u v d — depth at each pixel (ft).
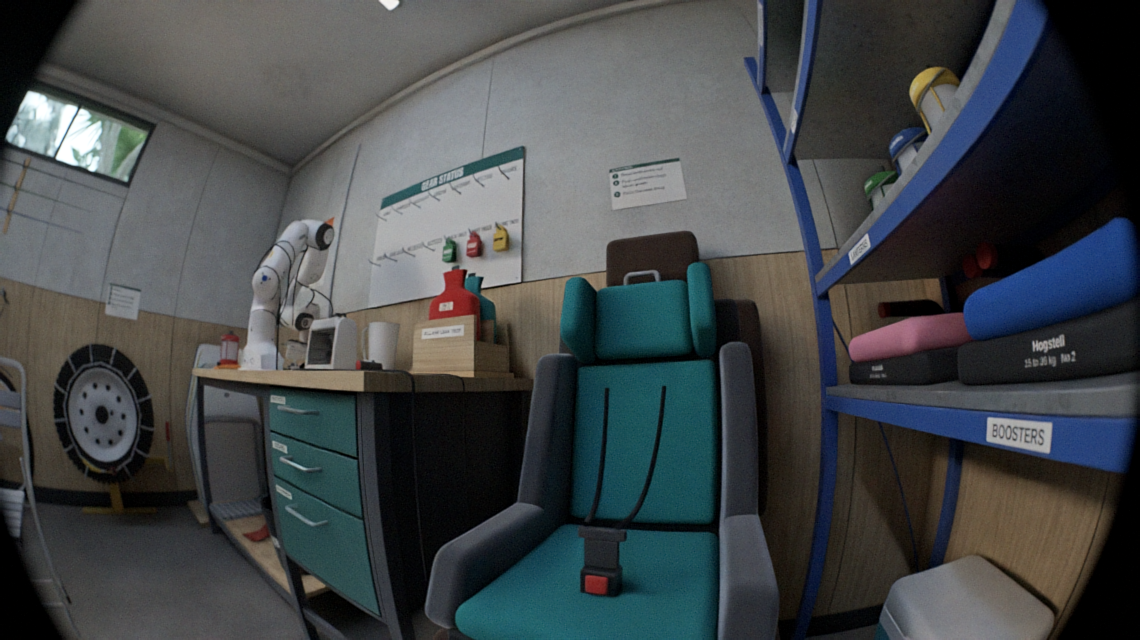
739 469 1.587
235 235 5.969
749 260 3.043
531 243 3.974
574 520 2.179
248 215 6.257
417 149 5.100
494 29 4.539
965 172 0.654
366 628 2.731
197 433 4.248
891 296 2.423
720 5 3.388
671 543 1.640
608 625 0.978
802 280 2.820
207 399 4.579
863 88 1.493
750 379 1.783
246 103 4.651
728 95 3.265
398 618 1.686
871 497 2.253
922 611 0.754
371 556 1.803
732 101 3.242
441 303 3.410
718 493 1.903
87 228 2.245
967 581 0.696
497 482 3.212
